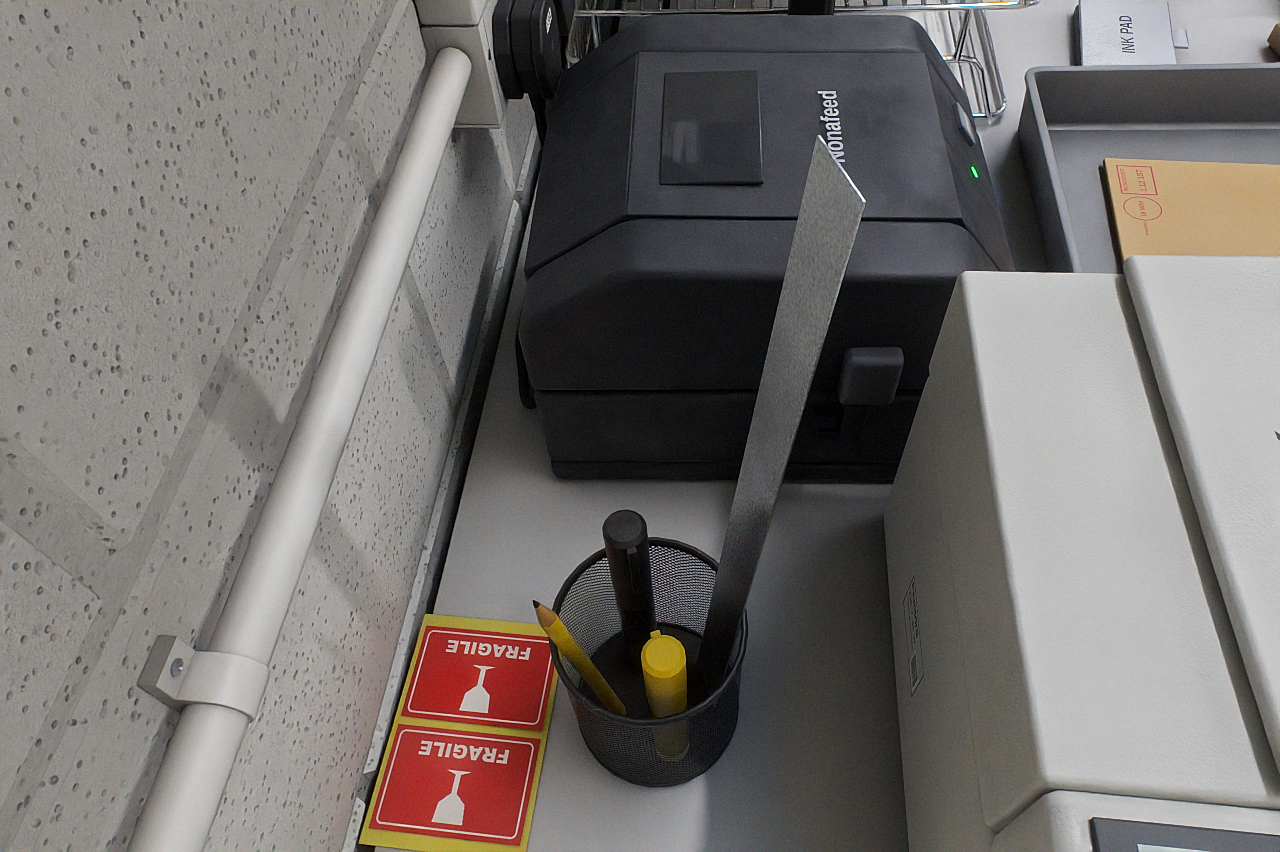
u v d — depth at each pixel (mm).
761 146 445
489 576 515
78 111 241
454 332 563
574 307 419
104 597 264
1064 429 315
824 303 236
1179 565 284
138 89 264
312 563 384
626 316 423
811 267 238
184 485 298
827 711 460
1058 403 322
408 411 488
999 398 325
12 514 230
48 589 237
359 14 409
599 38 687
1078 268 560
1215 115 693
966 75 762
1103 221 647
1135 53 738
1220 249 616
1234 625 267
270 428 345
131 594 275
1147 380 326
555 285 431
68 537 249
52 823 244
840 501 531
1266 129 693
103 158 251
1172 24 785
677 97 472
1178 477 302
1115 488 301
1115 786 249
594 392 477
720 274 400
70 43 238
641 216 423
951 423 363
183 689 285
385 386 455
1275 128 693
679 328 428
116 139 255
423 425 513
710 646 439
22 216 224
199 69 292
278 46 340
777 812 434
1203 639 270
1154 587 280
